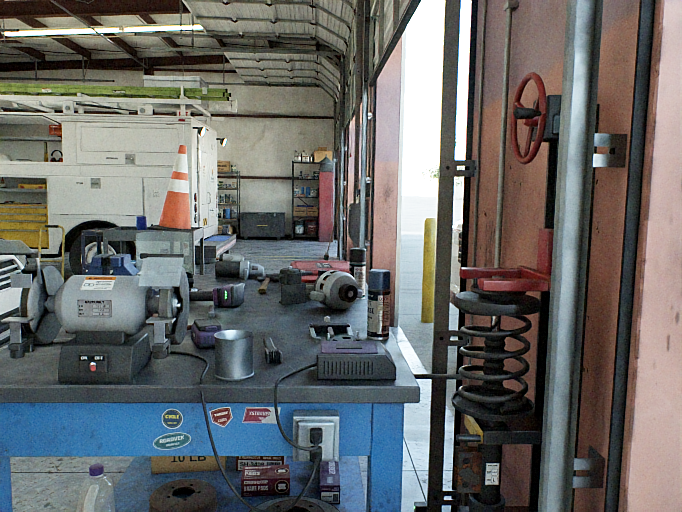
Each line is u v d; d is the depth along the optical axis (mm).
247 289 2531
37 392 1290
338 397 1321
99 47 14917
